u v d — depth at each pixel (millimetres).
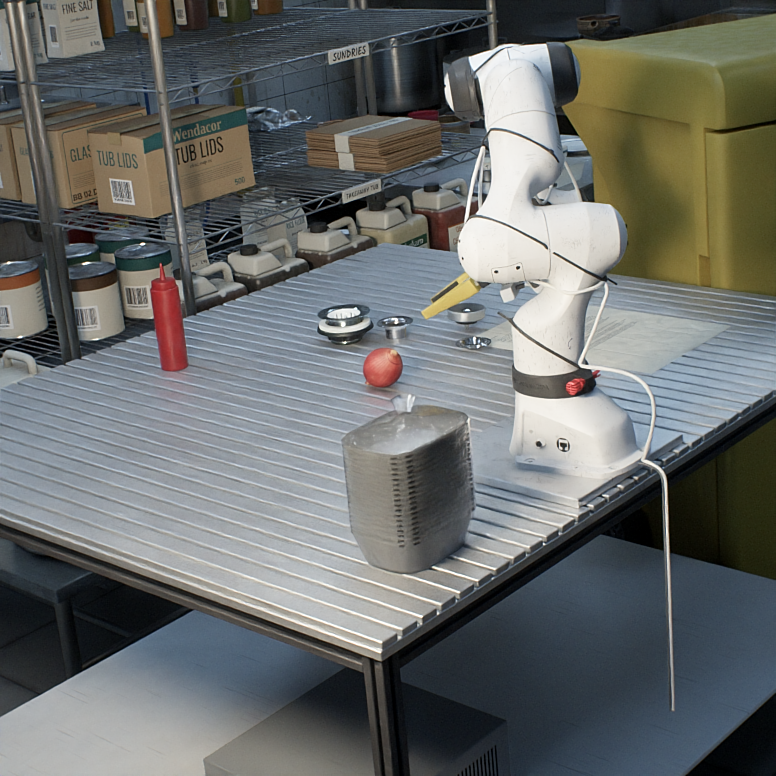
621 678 3088
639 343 3007
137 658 3330
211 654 3319
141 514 2455
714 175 3284
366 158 4078
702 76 3249
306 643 2126
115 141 3800
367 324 3148
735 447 3454
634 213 3629
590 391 2440
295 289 3565
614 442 2414
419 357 3043
